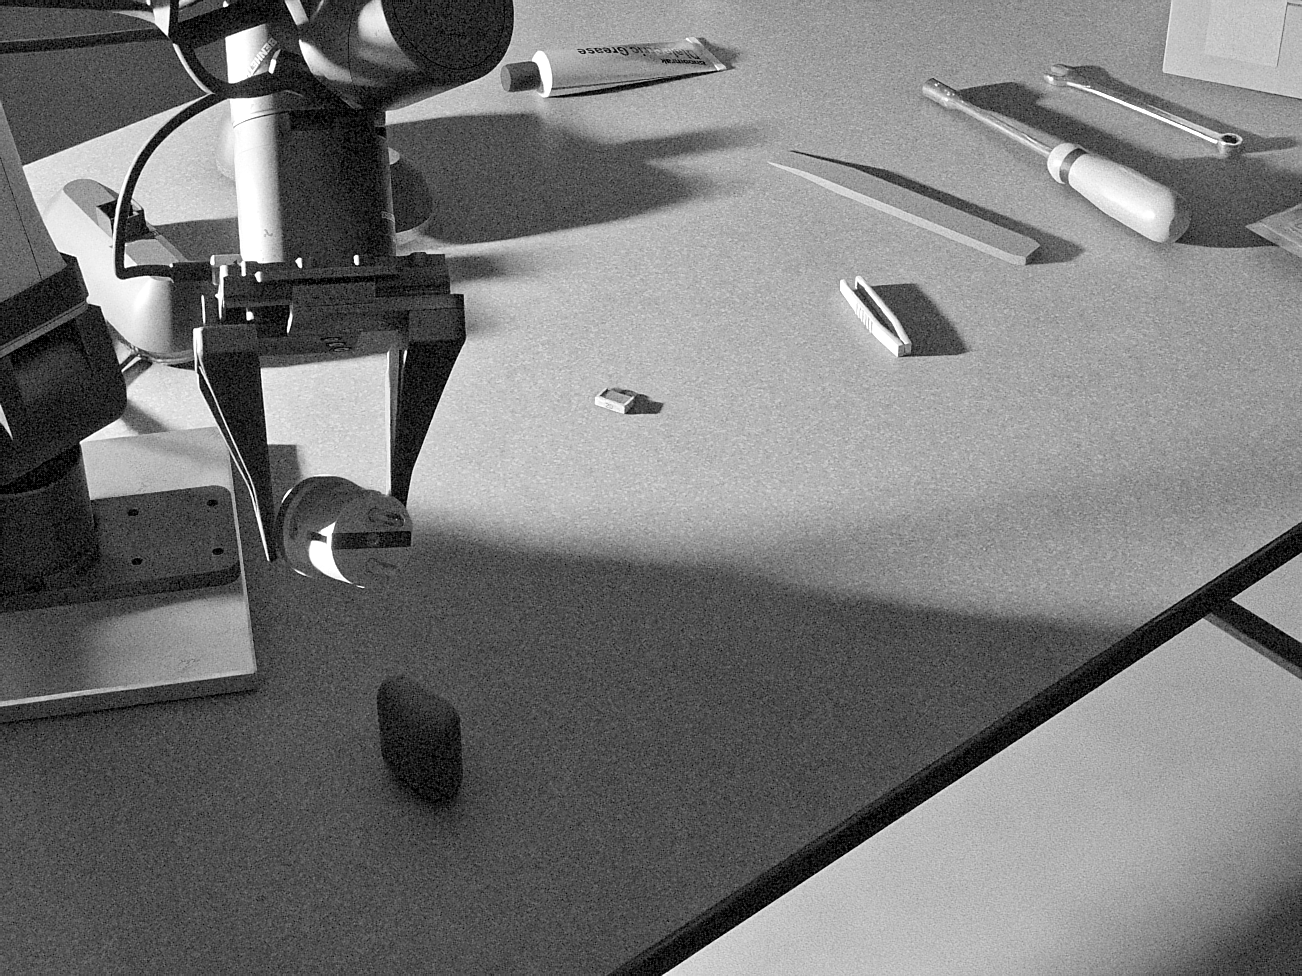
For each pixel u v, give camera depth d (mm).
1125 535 1375
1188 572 1351
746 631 1315
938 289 1558
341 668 1294
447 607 1330
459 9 923
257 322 1015
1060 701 1289
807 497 1401
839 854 1215
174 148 1687
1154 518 1386
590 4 1842
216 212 1626
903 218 1619
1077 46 1793
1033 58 1780
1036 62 1776
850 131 1704
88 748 1249
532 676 1289
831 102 1733
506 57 1782
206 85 944
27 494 1271
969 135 1699
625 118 1717
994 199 1638
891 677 1288
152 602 1312
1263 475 1416
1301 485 1409
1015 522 1384
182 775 1234
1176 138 1696
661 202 1635
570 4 1842
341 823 1209
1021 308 1542
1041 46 1793
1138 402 1468
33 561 1295
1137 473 1417
